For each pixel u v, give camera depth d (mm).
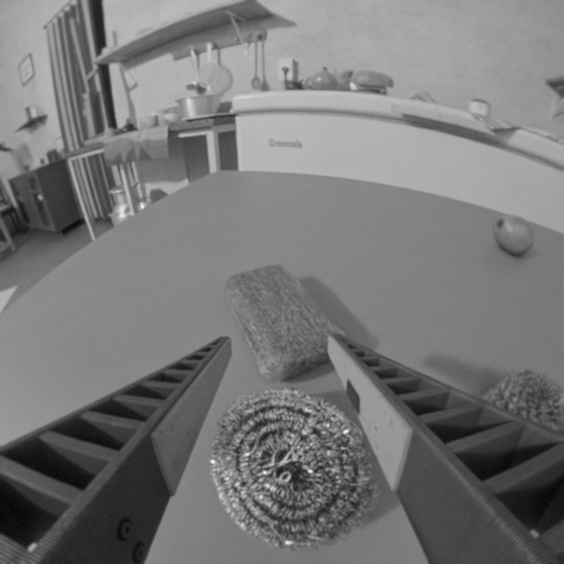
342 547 81
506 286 236
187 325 200
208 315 209
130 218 399
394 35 752
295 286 198
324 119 583
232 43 981
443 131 496
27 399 128
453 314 204
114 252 302
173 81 1218
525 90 642
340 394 152
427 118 480
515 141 408
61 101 1439
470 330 188
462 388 146
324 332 160
